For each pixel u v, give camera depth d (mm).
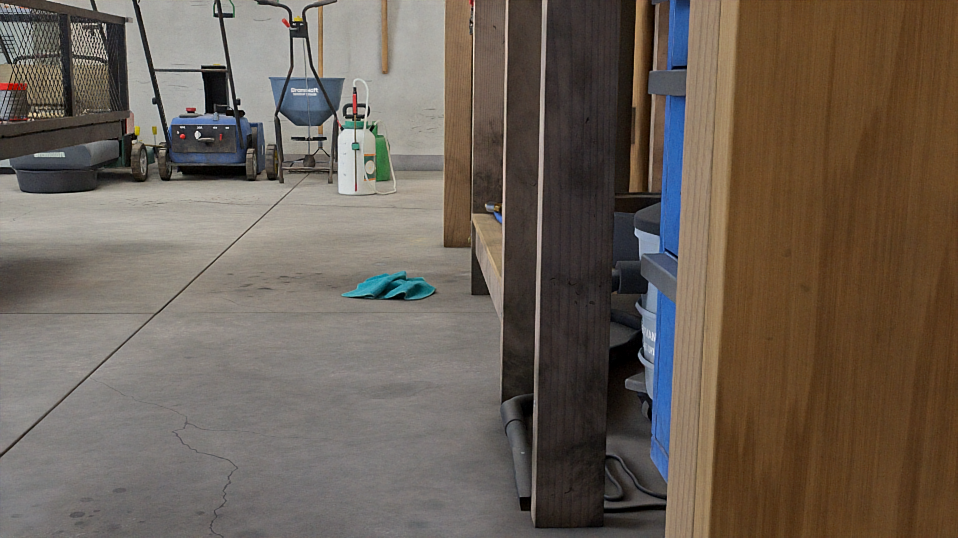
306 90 5506
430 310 2548
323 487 1441
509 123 1722
